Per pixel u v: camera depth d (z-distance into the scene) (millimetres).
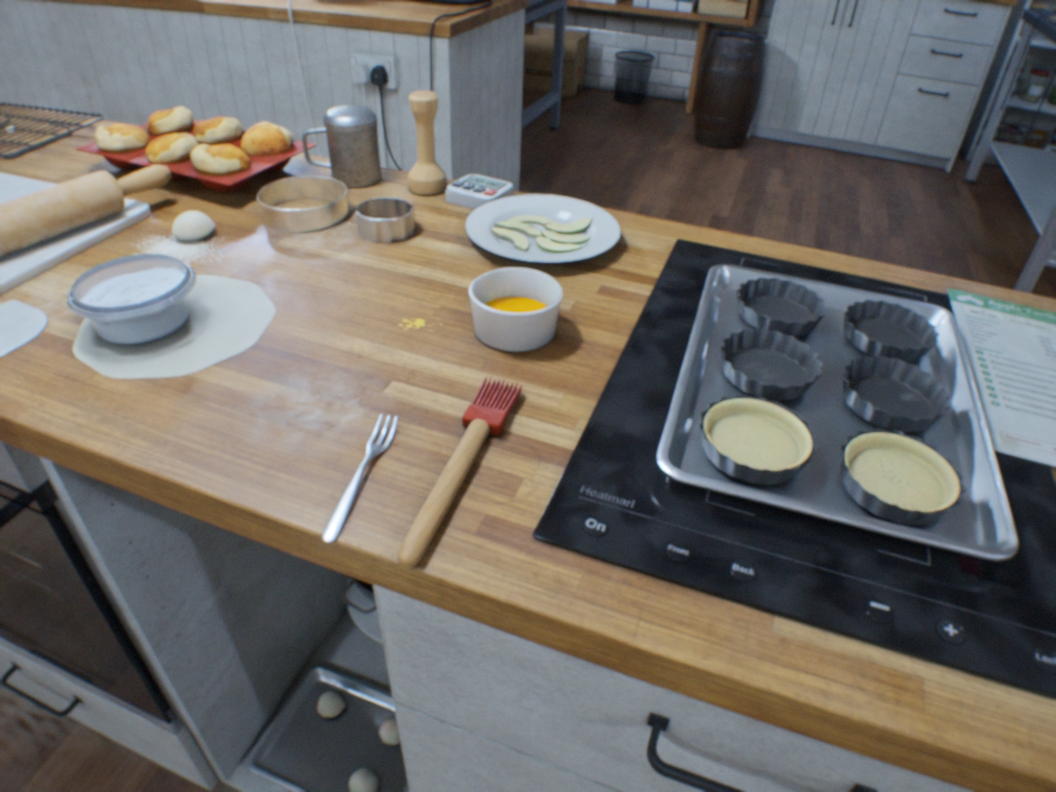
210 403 594
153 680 956
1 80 2678
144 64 2387
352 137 928
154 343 660
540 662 507
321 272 780
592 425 585
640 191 3400
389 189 973
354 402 603
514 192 981
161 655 888
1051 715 397
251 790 1102
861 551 488
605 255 839
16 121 1175
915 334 710
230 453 547
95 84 2517
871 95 3774
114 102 2534
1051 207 2894
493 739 610
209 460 540
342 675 1249
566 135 4027
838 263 850
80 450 549
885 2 3503
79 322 684
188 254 802
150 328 649
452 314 721
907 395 628
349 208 918
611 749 545
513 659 518
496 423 570
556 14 3707
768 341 672
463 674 560
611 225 867
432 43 1987
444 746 657
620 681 484
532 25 4772
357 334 685
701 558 479
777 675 415
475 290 685
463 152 2254
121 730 1099
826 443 577
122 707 1018
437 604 483
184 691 952
